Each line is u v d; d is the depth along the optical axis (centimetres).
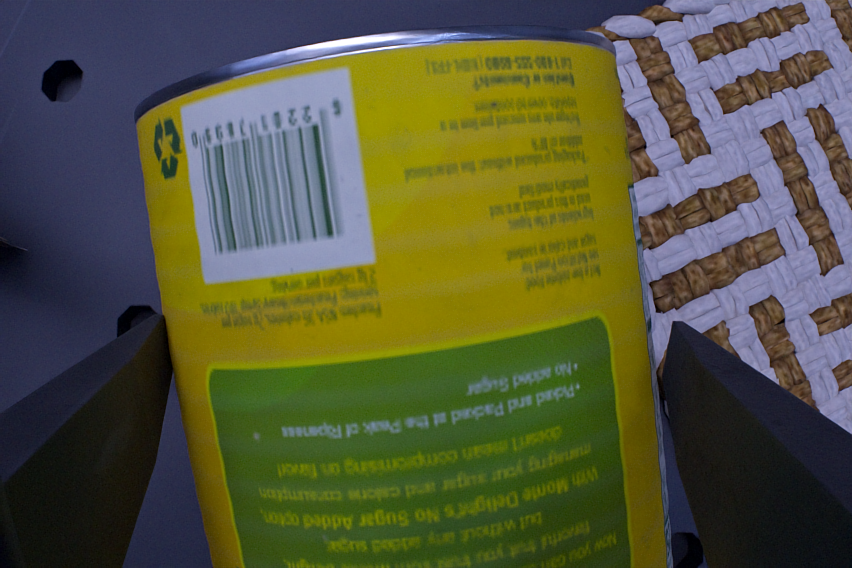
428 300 10.2
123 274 21.6
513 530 10.5
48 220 21.6
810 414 9.7
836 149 22.5
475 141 10.2
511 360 10.5
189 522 21.1
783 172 22.3
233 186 10.4
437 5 22.8
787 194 22.3
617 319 11.5
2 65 21.9
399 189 10.1
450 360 10.3
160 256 11.9
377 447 10.3
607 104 11.8
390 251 10.1
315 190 10.1
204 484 12.0
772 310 21.9
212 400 11.2
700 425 11.2
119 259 21.7
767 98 22.5
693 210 22.0
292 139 10.1
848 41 22.9
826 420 9.6
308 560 10.7
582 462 10.9
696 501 11.4
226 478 11.3
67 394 9.8
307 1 22.6
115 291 21.6
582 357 11.0
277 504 10.8
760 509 9.6
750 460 9.9
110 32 22.2
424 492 10.3
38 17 22.1
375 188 10.1
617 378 11.4
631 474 11.6
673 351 12.4
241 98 10.2
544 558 10.7
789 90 22.6
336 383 10.3
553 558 10.7
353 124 10.0
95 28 22.2
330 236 10.1
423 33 10.0
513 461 10.5
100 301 21.5
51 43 22.1
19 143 21.8
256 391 10.7
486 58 10.3
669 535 13.0
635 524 11.7
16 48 22.0
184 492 21.2
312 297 10.2
